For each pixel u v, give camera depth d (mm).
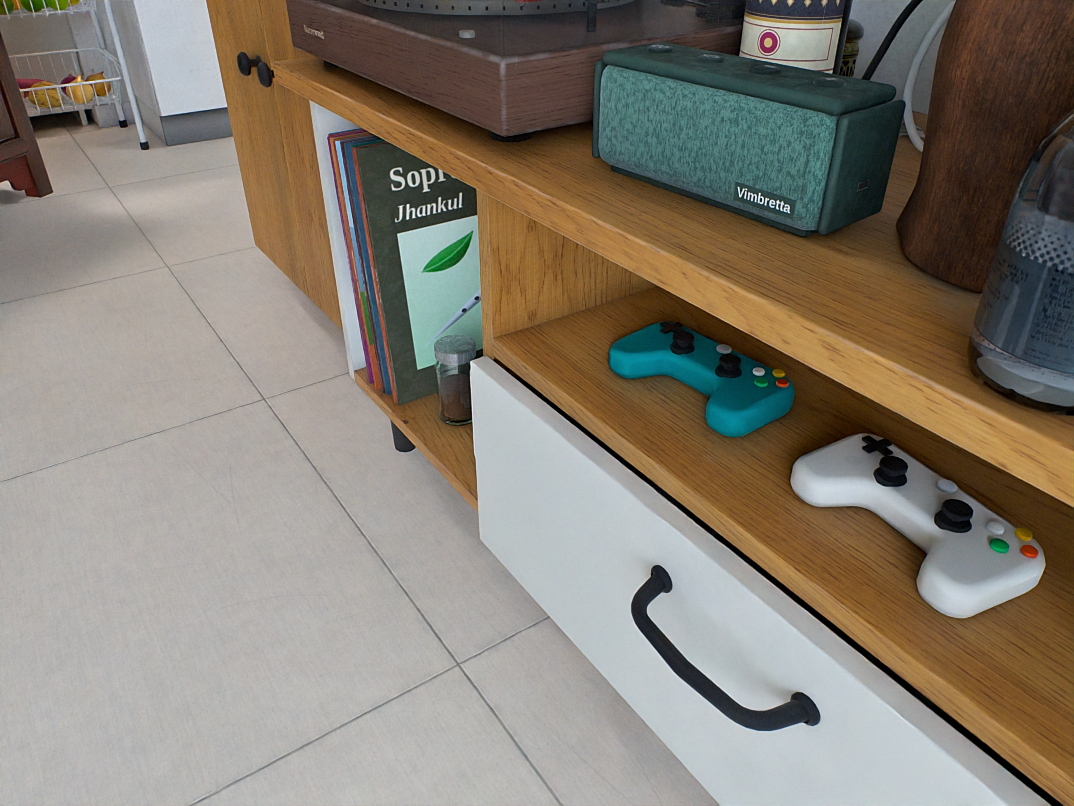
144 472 1127
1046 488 309
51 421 1232
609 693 823
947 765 409
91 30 2492
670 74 494
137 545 1006
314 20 812
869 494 522
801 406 635
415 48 656
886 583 478
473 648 871
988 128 364
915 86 712
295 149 1231
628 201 518
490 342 734
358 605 923
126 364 1373
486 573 964
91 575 963
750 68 481
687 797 731
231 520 1044
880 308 392
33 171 2033
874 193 464
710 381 633
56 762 762
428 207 959
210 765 759
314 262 1327
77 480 1113
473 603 925
